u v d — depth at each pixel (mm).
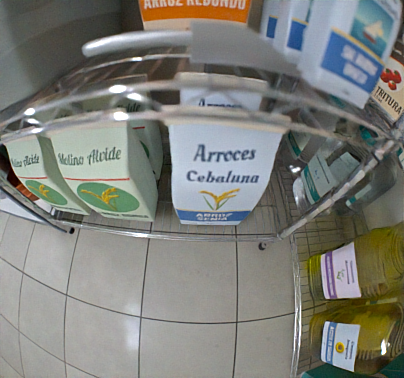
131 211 394
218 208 343
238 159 249
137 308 455
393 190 320
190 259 558
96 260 536
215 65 432
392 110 129
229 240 456
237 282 512
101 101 315
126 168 267
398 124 87
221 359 358
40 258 504
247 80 278
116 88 101
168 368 335
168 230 615
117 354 347
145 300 473
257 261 550
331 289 259
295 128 123
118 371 304
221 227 623
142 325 423
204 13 160
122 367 318
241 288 500
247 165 255
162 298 481
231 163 251
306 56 109
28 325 314
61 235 575
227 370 330
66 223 450
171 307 465
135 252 565
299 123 457
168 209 661
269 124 124
